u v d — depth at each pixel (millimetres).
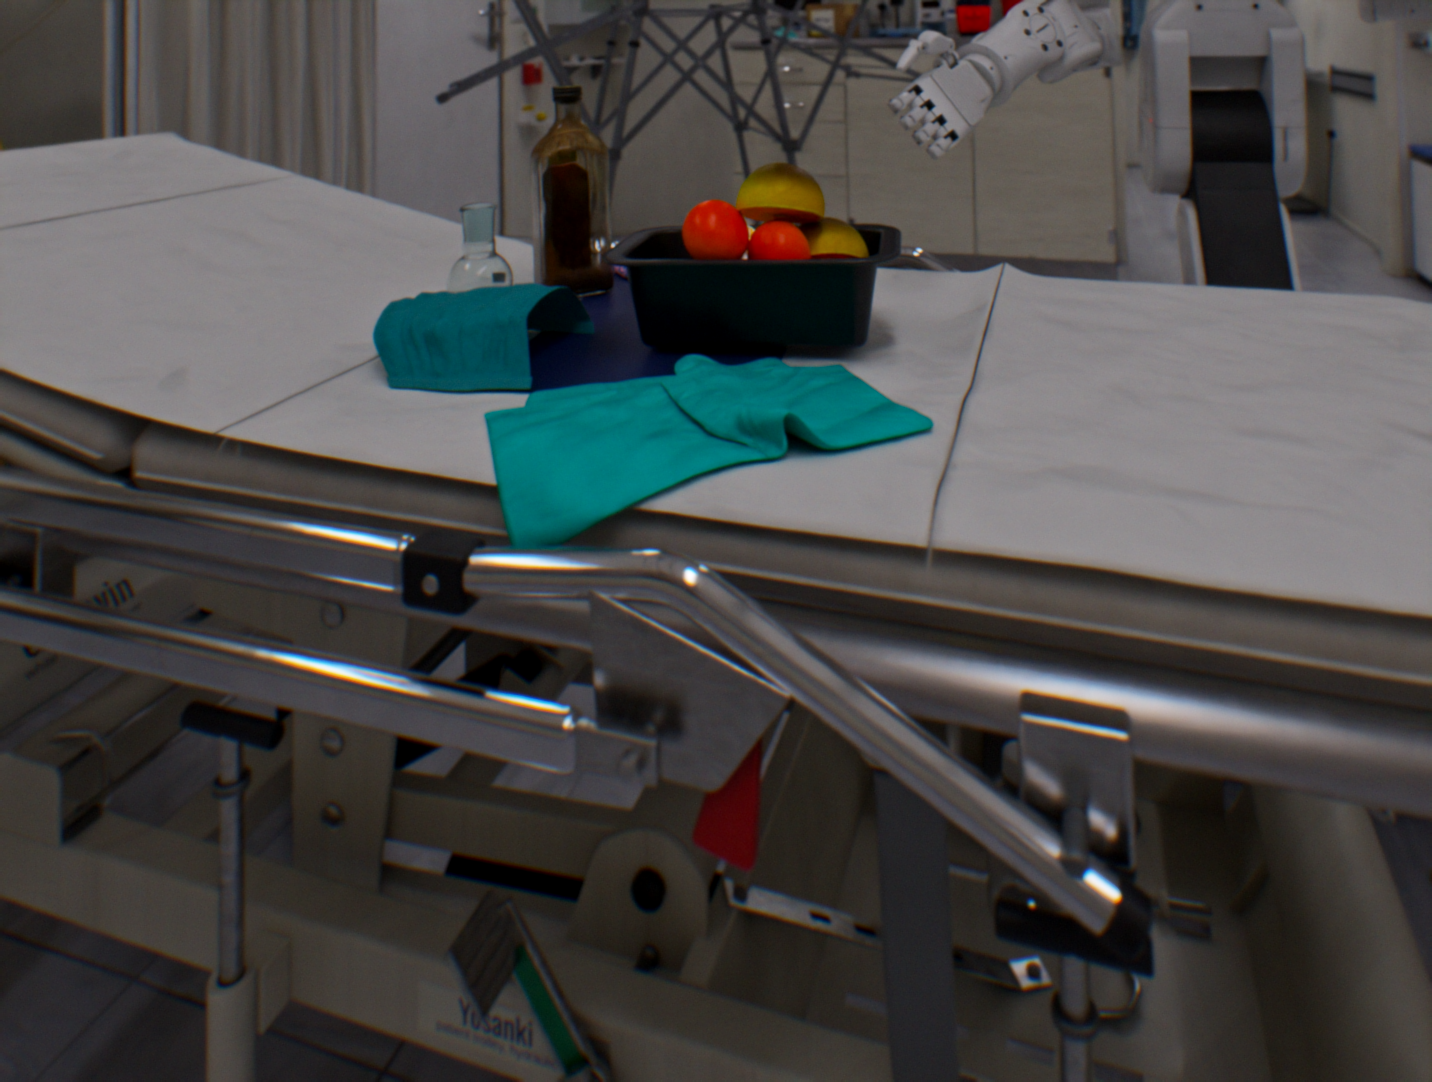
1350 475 591
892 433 643
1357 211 4361
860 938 748
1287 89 1351
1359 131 4293
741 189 848
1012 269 1072
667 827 721
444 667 1469
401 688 513
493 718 494
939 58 1062
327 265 1080
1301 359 795
